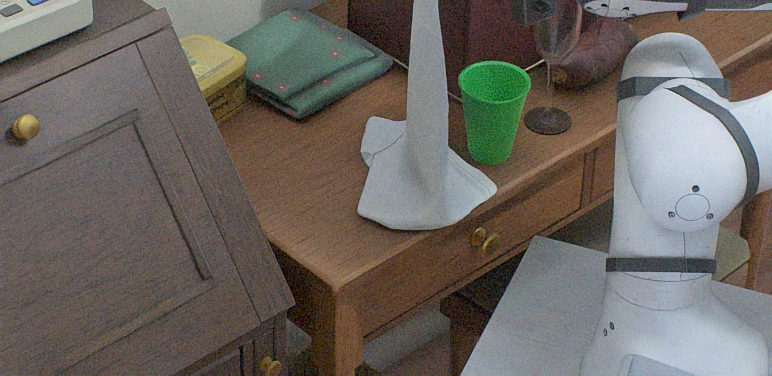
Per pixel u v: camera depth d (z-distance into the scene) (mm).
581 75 2550
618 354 2210
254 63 2570
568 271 2438
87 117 2138
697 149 1989
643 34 2691
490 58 2536
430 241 2368
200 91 2216
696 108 2031
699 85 2067
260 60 2576
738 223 3587
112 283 2131
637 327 2192
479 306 2740
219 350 2219
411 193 2386
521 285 2416
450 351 2830
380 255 2322
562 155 2482
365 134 2484
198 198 2198
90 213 2127
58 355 2088
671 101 2044
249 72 2556
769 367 2299
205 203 2202
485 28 2500
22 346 2068
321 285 2302
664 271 2125
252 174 2437
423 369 3276
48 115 2115
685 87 2058
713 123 2014
